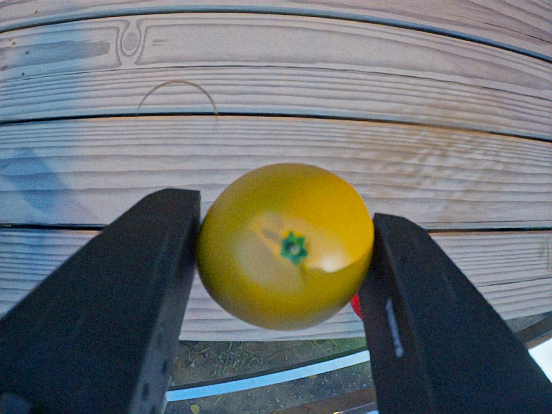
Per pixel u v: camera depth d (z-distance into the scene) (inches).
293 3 11.71
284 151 11.79
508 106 12.53
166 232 3.21
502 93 12.50
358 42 11.94
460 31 12.29
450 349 2.48
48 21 11.06
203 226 3.51
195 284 11.63
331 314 3.42
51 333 2.14
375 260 3.73
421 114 12.18
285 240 2.98
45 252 11.15
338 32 11.87
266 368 44.43
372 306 3.61
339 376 45.29
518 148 12.60
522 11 12.59
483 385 2.21
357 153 12.00
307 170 3.43
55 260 11.19
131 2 11.22
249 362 44.11
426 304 2.86
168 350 2.83
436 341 2.54
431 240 3.66
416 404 2.29
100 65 11.19
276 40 11.69
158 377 2.52
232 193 3.39
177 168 11.51
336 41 11.87
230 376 43.95
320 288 3.05
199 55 11.48
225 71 11.57
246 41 11.61
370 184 12.06
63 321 2.24
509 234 12.62
